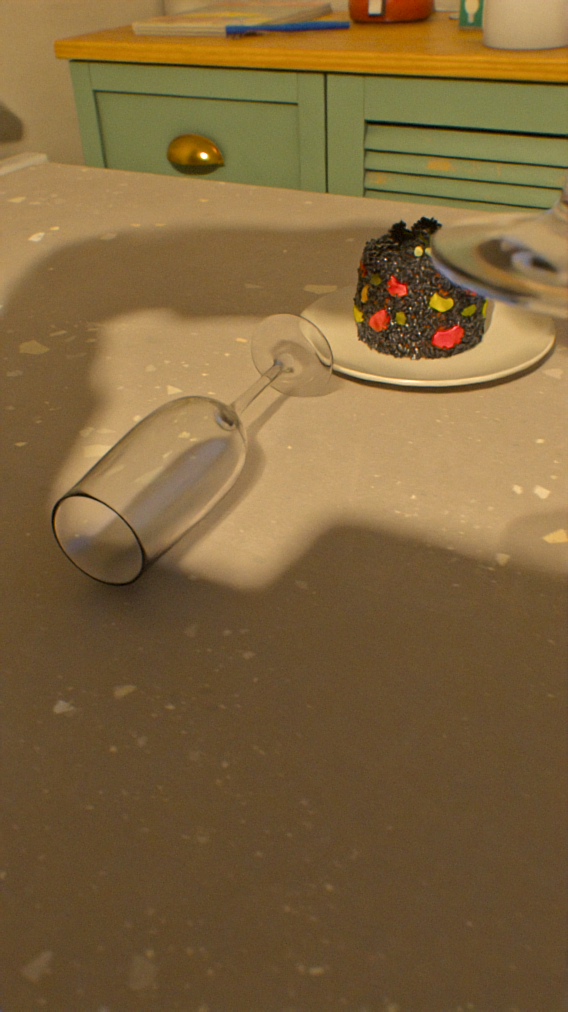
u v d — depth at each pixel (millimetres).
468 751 336
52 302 731
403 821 312
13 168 1350
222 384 595
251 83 1209
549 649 378
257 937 279
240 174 1302
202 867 300
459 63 1049
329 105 1170
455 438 525
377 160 1183
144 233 872
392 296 584
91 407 576
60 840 311
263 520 464
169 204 951
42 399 588
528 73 1018
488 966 269
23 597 421
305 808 318
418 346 592
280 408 564
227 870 299
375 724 348
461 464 501
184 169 1347
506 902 285
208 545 449
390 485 487
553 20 1032
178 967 272
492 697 357
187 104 1285
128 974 271
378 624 395
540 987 263
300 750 339
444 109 1098
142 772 334
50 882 298
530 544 438
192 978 269
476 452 511
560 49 1044
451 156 1138
